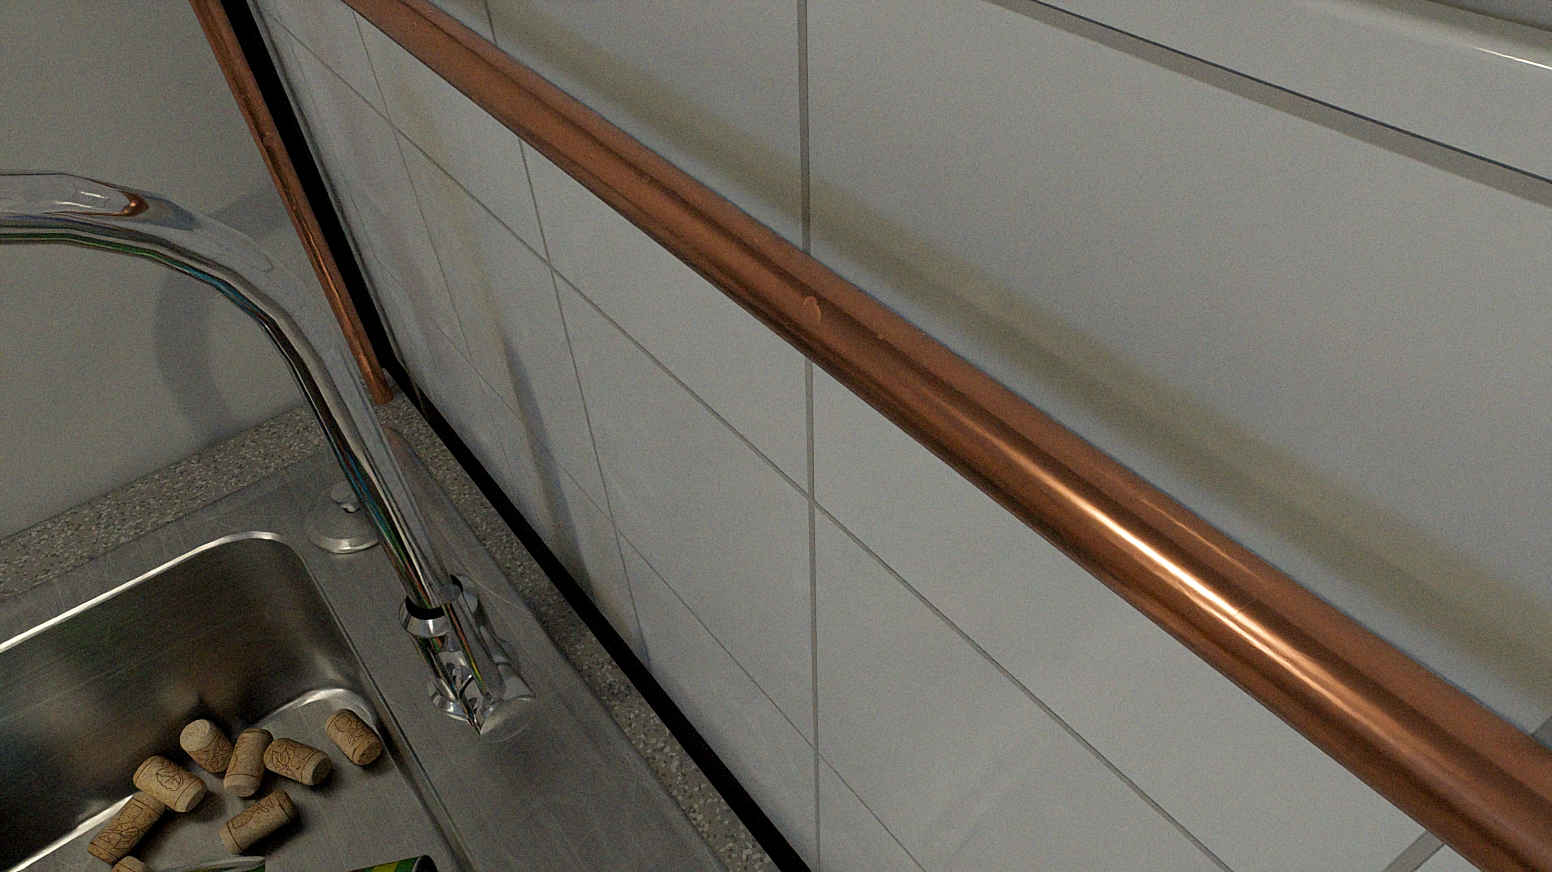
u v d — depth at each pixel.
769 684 0.381
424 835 0.666
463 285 0.473
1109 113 0.132
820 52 0.175
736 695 0.429
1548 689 0.121
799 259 0.167
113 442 0.680
